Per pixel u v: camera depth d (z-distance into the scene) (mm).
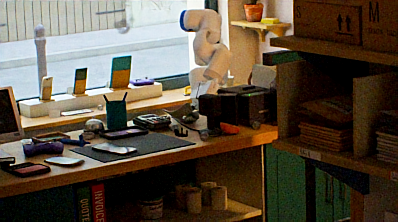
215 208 4020
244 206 4048
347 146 1993
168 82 6499
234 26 6596
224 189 4009
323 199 4120
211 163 4233
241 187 4082
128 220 3879
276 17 6475
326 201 4125
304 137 2070
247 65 6695
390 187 2178
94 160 3580
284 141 2094
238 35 6623
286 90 2107
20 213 3380
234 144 3803
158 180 4244
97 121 3992
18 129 3667
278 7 6444
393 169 1846
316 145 2035
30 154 3659
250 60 6703
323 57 2098
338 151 1987
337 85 2184
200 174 4312
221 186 4049
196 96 4112
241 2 6601
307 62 2129
